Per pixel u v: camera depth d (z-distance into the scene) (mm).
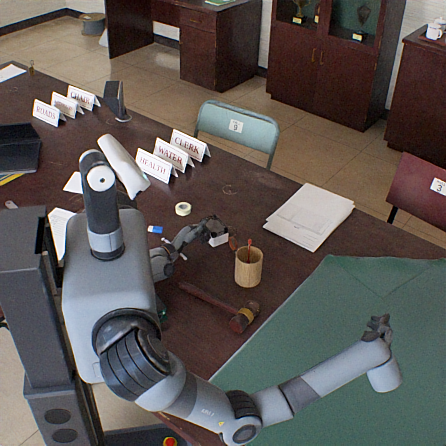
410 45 3301
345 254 1774
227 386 1351
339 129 4043
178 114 4152
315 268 1716
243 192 2043
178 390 889
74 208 1931
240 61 4470
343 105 3939
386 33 3533
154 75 4753
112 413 2083
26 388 1082
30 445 1948
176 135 2268
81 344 948
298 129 4018
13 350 2308
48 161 2181
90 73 4765
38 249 1089
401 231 1880
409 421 1272
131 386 843
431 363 1417
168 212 1929
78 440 1216
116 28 4935
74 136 2351
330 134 3974
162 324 1511
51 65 4909
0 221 980
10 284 896
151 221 1885
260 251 1625
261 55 4680
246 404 1033
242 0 4180
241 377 1374
